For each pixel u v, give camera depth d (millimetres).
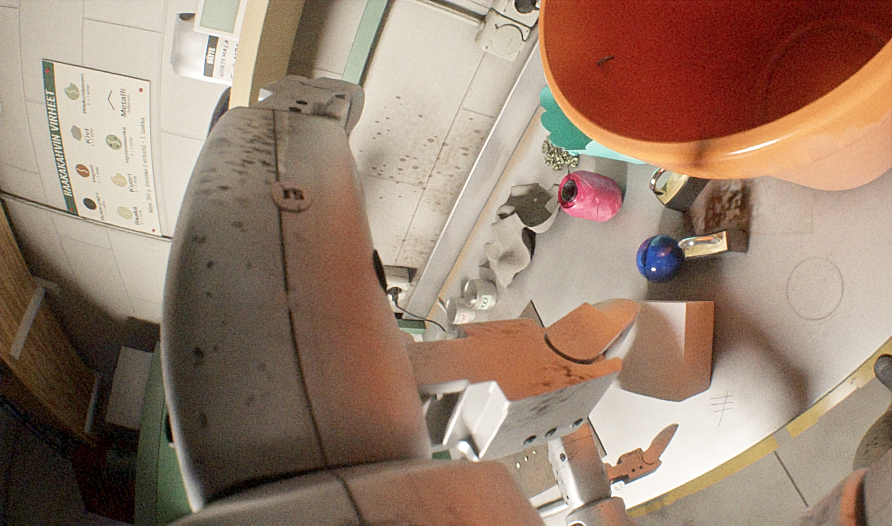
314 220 51
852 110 84
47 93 332
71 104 376
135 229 585
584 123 189
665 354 340
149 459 444
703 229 405
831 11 275
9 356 287
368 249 57
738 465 906
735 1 303
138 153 506
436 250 915
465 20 608
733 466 919
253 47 283
